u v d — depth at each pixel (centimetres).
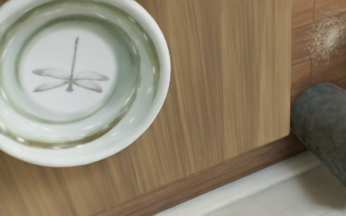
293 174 159.7
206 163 28.2
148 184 27.1
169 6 21.4
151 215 151.4
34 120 20.5
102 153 21.5
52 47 19.2
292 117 151.4
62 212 25.4
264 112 28.0
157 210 151.3
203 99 25.4
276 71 26.6
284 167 162.4
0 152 21.7
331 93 143.5
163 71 20.5
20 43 18.4
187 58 23.4
